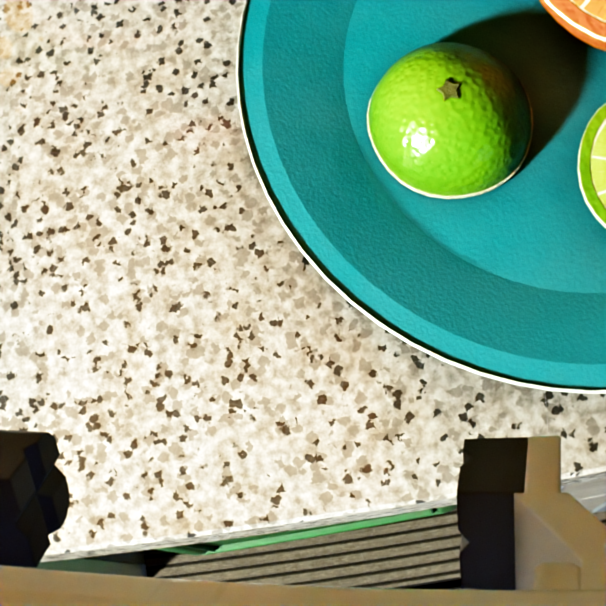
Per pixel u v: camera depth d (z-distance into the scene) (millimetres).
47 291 348
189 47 363
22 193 358
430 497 317
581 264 322
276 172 329
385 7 351
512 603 120
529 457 161
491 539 158
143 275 345
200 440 330
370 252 323
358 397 327
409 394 325
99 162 356
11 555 179
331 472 322
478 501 156
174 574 1247
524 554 154
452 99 315
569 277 322
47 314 346
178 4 367
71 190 355
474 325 312
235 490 324
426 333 311
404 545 1222
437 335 311
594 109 334
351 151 339
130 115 359
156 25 366
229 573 1239
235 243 343
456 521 1220
